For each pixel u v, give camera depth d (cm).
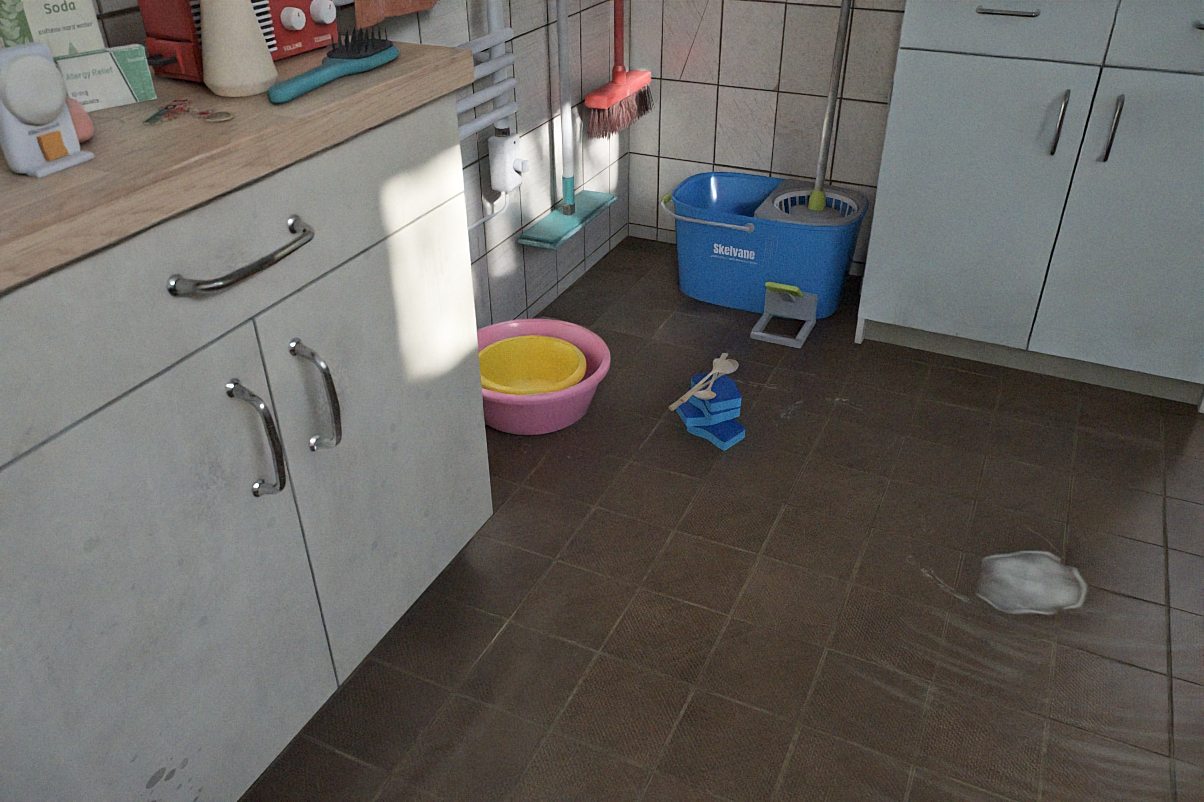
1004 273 196.3
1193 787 122.1
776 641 143.7
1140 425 191.3
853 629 145.6
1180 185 174.6
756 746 127.9
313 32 114.0
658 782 123.4
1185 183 174.1
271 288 98.1
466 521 148.8
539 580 155.5
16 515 77.5
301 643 116.8
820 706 133.5
